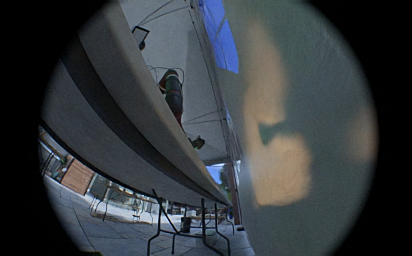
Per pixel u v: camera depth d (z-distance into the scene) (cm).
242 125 50.1
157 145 16.9
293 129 12.3
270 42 10.5
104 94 7.4
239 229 161.5
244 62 26.1
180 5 53.8
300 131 10.6
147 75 9.7
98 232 37.3
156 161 16.7
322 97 5.8
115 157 21.1
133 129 12.5
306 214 7.8
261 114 23.6
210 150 325.5
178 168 24.2
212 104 192.1
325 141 6.3
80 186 146.3
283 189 16.4
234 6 10.7
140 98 9.9
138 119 12.2
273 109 17.4
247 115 35.6
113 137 14.8
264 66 16.1
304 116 9.4
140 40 30.5
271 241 18.4
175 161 21.4
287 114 13.2
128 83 8.1
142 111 11.3
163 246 72.9
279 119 15.9
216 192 49.2
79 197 103.6
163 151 18.4
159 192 55.2
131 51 6.3
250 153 44.4
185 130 297.6
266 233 24.3
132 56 6.7
